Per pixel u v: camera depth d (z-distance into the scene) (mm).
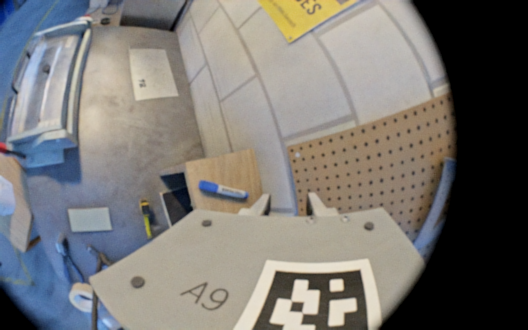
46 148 272
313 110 269
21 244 186
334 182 228
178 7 596
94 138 417
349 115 200
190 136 621
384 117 127
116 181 430
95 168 400
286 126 336
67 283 199
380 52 103
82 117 402
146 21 633
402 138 97
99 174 403
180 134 599
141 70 562
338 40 173
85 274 260
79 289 199
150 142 526
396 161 109
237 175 354
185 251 58
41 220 235
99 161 413
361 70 154
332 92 223
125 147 473
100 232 352
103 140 434
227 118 518
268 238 59
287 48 283
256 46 358
